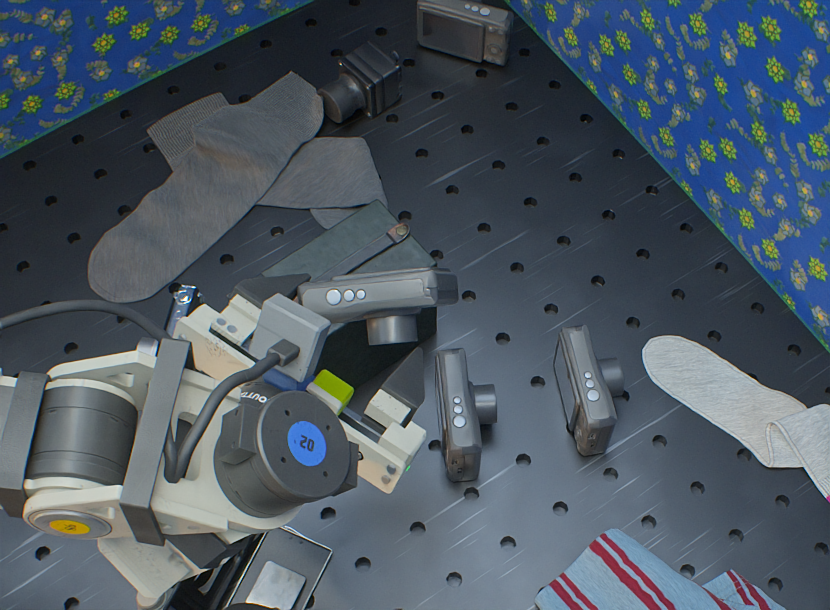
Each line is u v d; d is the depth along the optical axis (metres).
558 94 1.101
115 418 0.567
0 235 0.995
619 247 1.034
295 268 0.873
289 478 0.556
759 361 0.997
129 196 1.020
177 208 1.013
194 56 1.089
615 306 1.009
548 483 0.937
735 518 0.937
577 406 0.908
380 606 0.886
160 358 0.557
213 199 1.019
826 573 0.923
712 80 0.931
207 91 1.074
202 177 1.027
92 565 0.881
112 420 0.566
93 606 0.868
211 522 0.563
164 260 0.991
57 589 0.871
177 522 0.558
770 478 0.953
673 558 0.919
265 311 0.612
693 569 0.920
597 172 1.066
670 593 0.875
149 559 0.612
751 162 0.950
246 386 0.661
